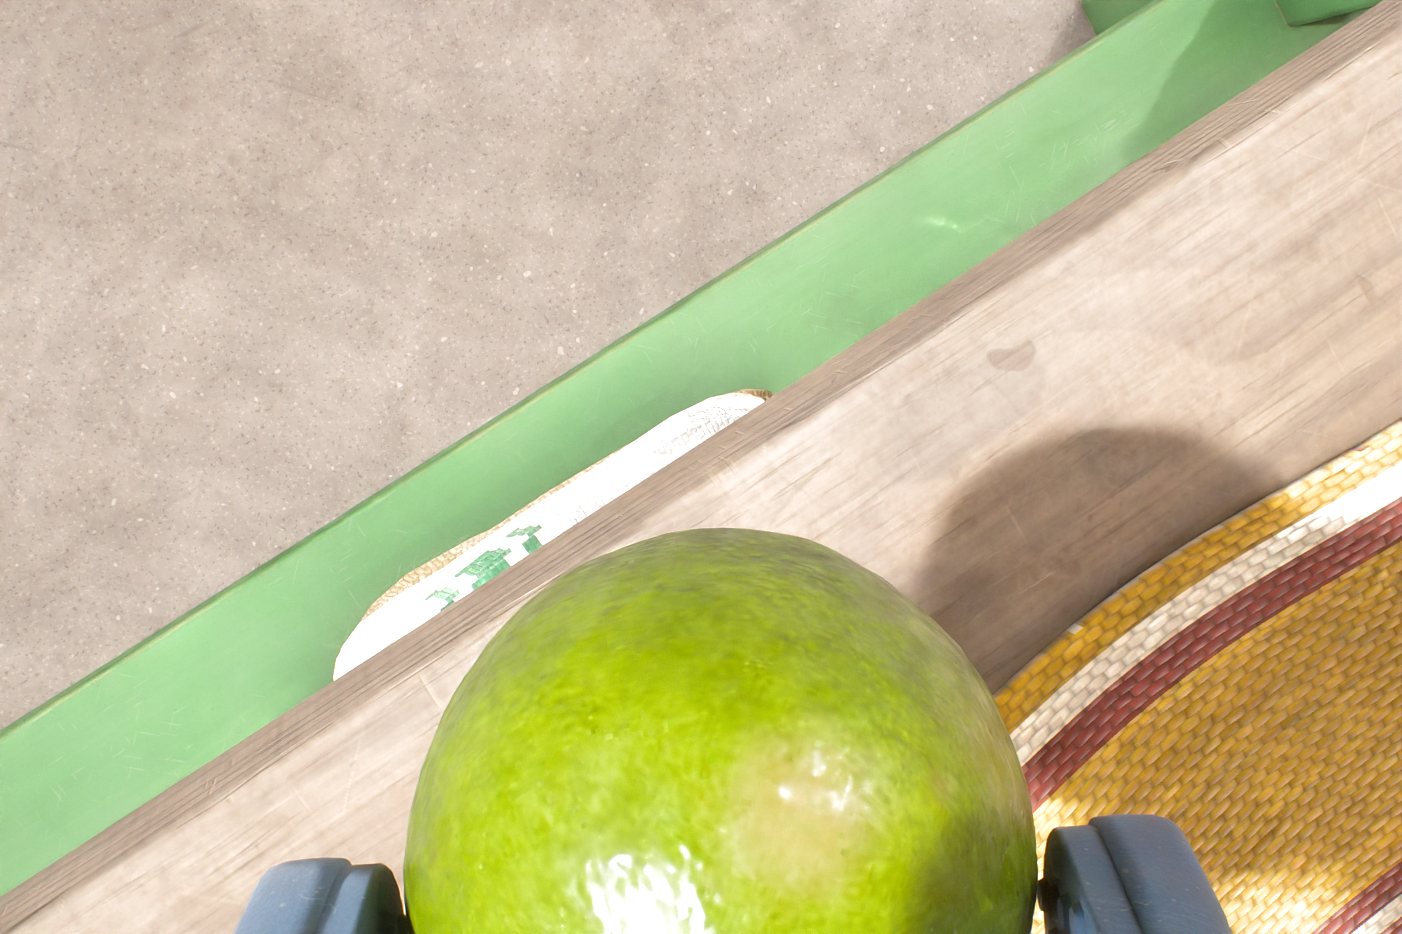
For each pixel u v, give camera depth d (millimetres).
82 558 936
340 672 732
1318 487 290
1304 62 306
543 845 113
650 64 976
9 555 926
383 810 264
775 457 272
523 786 116
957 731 122
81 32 902
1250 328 289
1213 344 288
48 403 921
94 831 761
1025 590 285
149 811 275
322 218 943
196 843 258
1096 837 128
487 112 957
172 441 939
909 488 278
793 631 122
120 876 257
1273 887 301
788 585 127
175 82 916
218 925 260
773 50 992
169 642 758
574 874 112
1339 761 300
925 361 276
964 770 120
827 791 113
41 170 905
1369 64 289
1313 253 290
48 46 899
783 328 807
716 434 297
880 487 277
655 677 117
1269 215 287
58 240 912
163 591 948
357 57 937
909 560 280
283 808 260
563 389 786
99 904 255
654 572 130
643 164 982
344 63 935
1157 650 287
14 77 897
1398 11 301
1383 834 305
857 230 810
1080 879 122
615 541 270
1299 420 294
